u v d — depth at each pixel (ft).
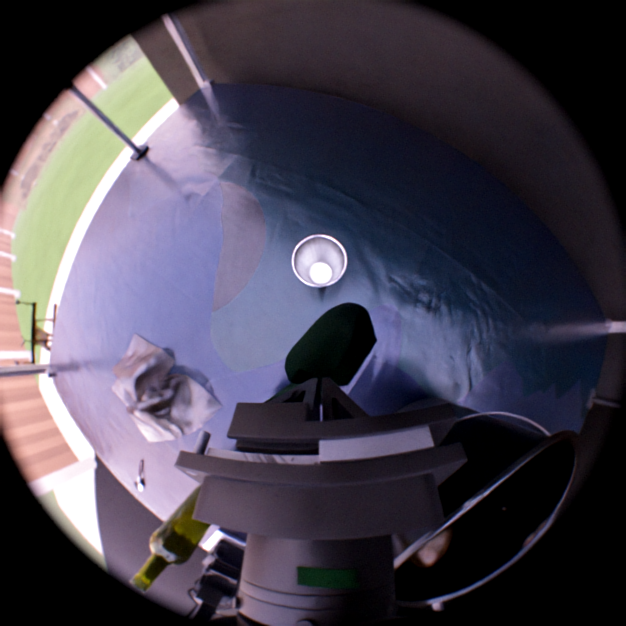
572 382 0.946
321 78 1.292
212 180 1.344
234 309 1.244
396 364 1.144
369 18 0.501
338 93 1.415
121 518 3.563
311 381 0.399
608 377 1.223
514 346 1.071
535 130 0.592
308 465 0.192
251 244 1.269
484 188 1.174
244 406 0.270
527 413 1.003
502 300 1.107
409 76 0.908
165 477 1.192
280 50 1.041
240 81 1.575
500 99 0.608
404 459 0.178
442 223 1.184
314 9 0.517
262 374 1.200
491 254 1.137
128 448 1.238
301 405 0.263
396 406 1.122
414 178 1.223
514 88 0.439
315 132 1.314
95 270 1.402
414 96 1.076
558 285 1.048
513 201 1.143
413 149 1.243
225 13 0.554
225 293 1.257
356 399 1.146
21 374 0.925
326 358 0.516
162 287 1.303
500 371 1.069
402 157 1.243
